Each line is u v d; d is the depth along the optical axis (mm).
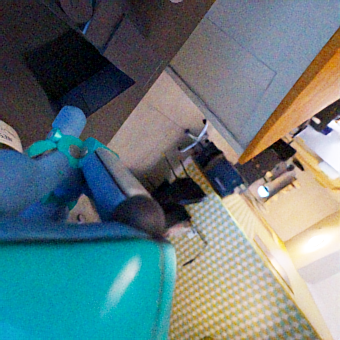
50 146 64
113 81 194
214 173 2548
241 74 556
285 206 5288
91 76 204
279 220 5332
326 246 3579
